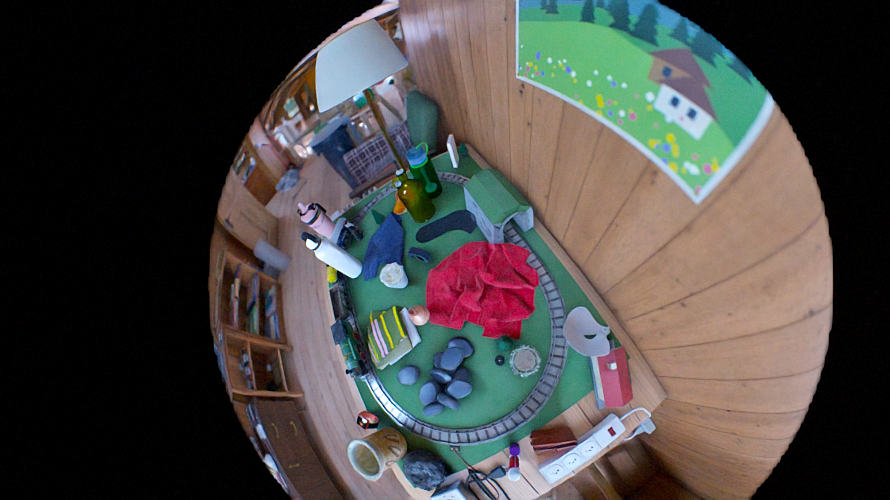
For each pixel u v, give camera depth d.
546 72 0.288
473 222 0.727
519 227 0.727
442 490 0.403
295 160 2.059
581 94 0.272
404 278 0.606
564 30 0.181
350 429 1.018
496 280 0.631
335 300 0.581
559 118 0.359
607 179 0.363
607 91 0.230
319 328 1.265
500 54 0.330
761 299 0.179
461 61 0.465
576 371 0.567
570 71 0.249
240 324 0.731
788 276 0.124
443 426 0.505
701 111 0.138
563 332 0.549
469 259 0.651
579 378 0.560
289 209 1.769
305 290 1.373
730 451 0.286
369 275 0.650
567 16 0.150
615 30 0.129
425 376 0.554
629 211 0.362
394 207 0.760
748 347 0.221
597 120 0.290
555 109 0.349
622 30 0.122
